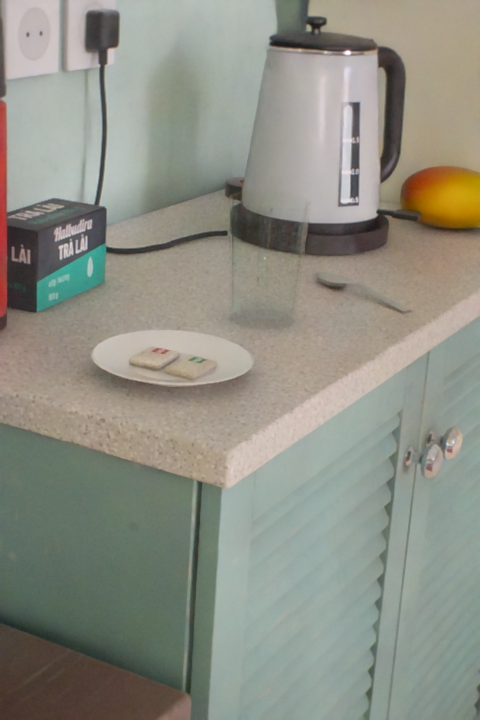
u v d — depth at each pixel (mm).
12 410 1031
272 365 1116
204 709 1035
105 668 1002
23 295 1208
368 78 1445
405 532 1359
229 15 1674
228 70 1701
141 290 1295
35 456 1049
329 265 1422
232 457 947
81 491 1035
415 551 1401
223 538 990
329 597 1218
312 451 1103
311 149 1439
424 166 1720
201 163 1692
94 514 1035
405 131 1720
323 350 1161
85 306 1237
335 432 1138
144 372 1068
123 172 1542
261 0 1737
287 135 1443
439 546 1489
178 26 1577
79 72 1428
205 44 1639
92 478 1026
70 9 1376
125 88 1509
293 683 1185
